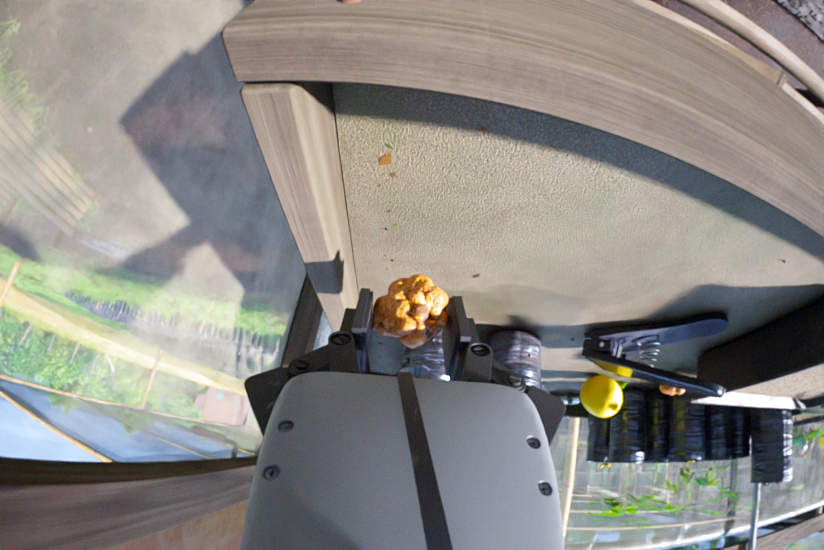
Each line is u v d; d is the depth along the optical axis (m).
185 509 0.333
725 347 0.288
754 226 0.144
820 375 0.211
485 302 0.326
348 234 0.251
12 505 0.115
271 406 0.132
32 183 1.152
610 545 0.720
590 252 0.216
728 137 0.075
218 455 5.158
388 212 0.221
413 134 0.159
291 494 0.086
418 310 0.174
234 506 0.506
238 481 0.492
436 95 0.136
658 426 0.502
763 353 0.229
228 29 0.083
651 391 0.551
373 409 0.115
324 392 0.121
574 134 0.135
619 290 0.255
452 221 0.215
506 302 0.319
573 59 0.077
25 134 1.020
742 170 0.083
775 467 0.306
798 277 0.159
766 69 0.301
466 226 0.216
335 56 0.090
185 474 0.339
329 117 0.149
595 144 0.136
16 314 14.901
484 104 0.134
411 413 0.112
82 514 0.176
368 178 0.194
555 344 0.393
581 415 0.713
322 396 0.120
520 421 0.113
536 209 0.187
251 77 0.100
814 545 8.883
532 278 0.266
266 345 4.087
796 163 0.071
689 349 0.335
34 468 0.157
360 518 0.080
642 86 0.076
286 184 0.154
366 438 0.103
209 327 4.044
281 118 0.117
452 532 0.077
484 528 0.078
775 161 0.072
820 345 0.158
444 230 0.226
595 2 0.106
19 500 0.121
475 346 0.163
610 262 0.222
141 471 0.280
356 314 0.173
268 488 0.088
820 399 0.285
